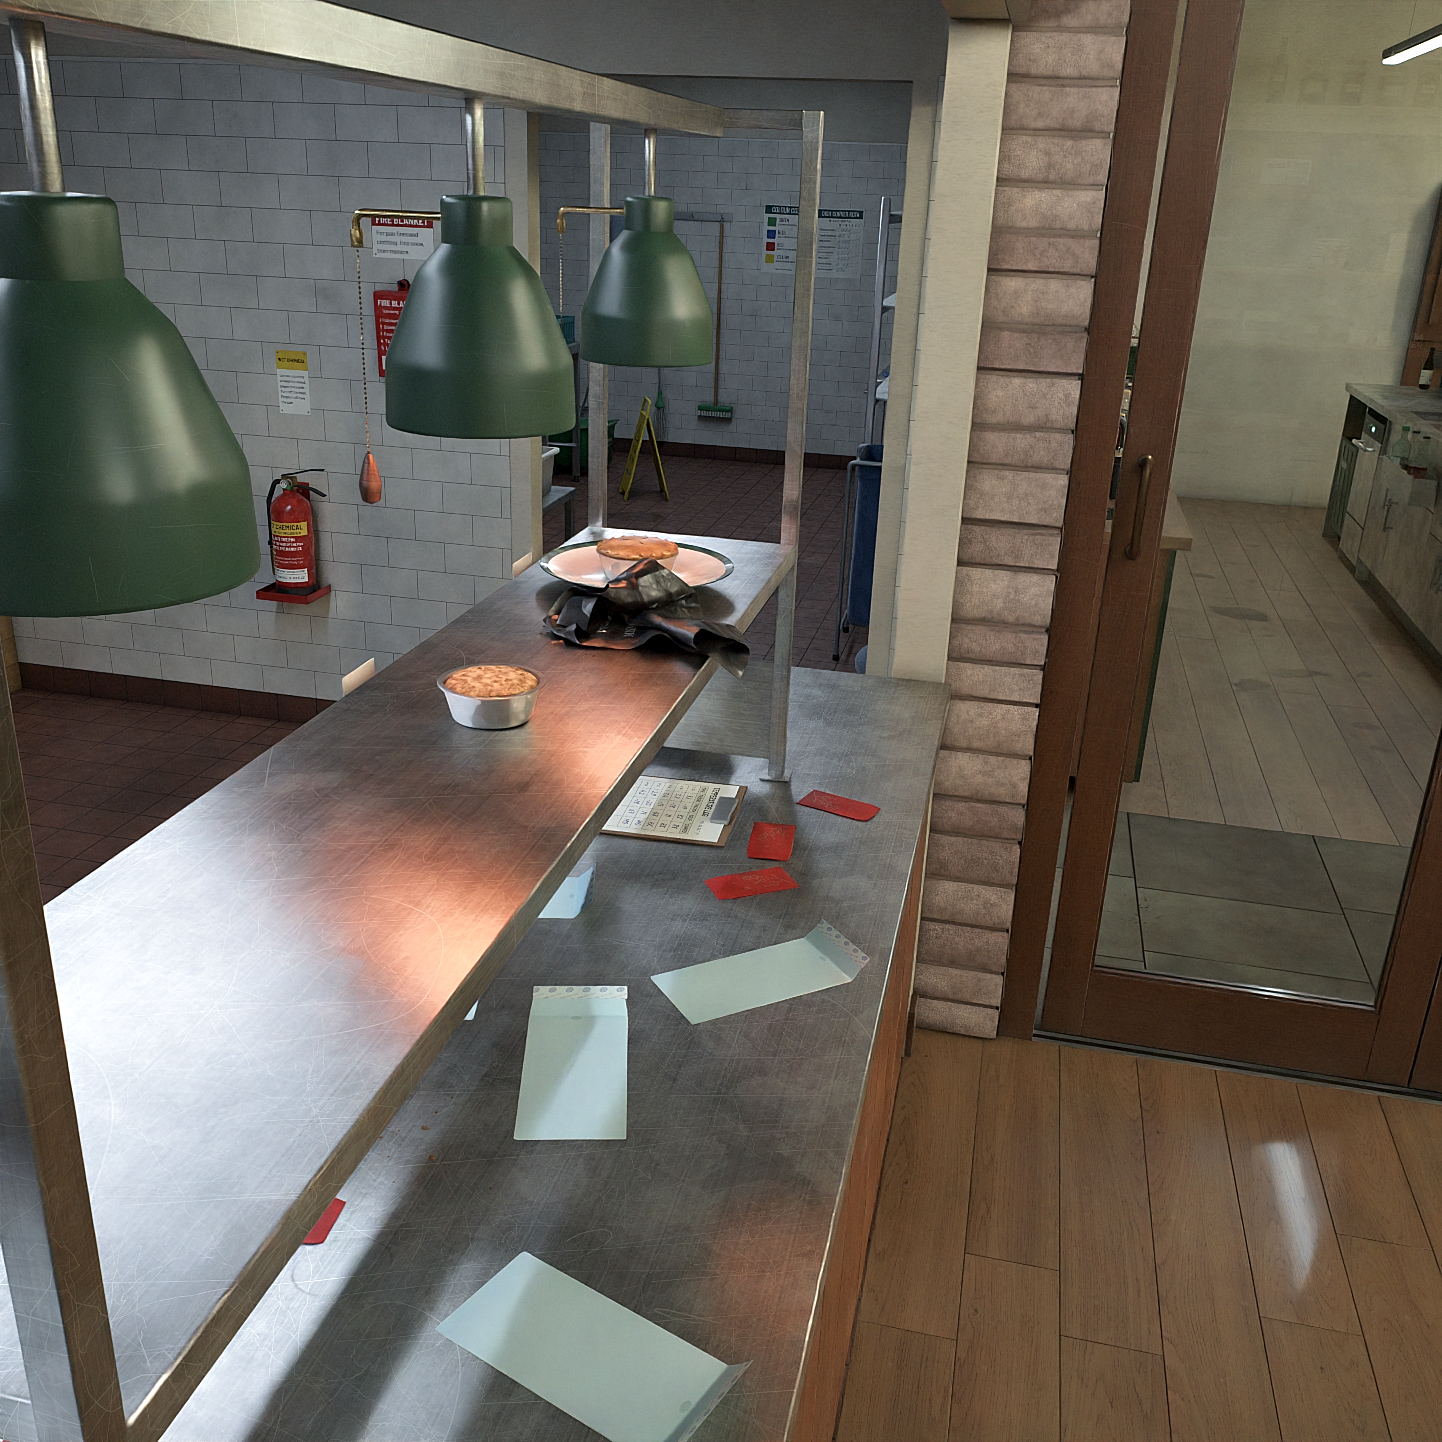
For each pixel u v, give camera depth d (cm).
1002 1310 240.9
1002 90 238.6
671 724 146.1
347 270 423.2
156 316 72.8
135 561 70.5
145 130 422.3
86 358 68.7
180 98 416.4
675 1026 160.7
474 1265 124.2
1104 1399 223.8
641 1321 118.7
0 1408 62.0
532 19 386.1
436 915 103.0
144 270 438.3
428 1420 108.6
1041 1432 217.4
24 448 67.8
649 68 383.6
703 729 229.9
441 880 108.1
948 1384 225.5
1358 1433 219.5
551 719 141.2
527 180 401.8
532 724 139.7
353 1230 127.8
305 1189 74.9
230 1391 110.5
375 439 440.5
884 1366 228.4
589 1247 126.9
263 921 101.2
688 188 919.0
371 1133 82.2
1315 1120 294.4
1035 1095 299.0
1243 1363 231.8
